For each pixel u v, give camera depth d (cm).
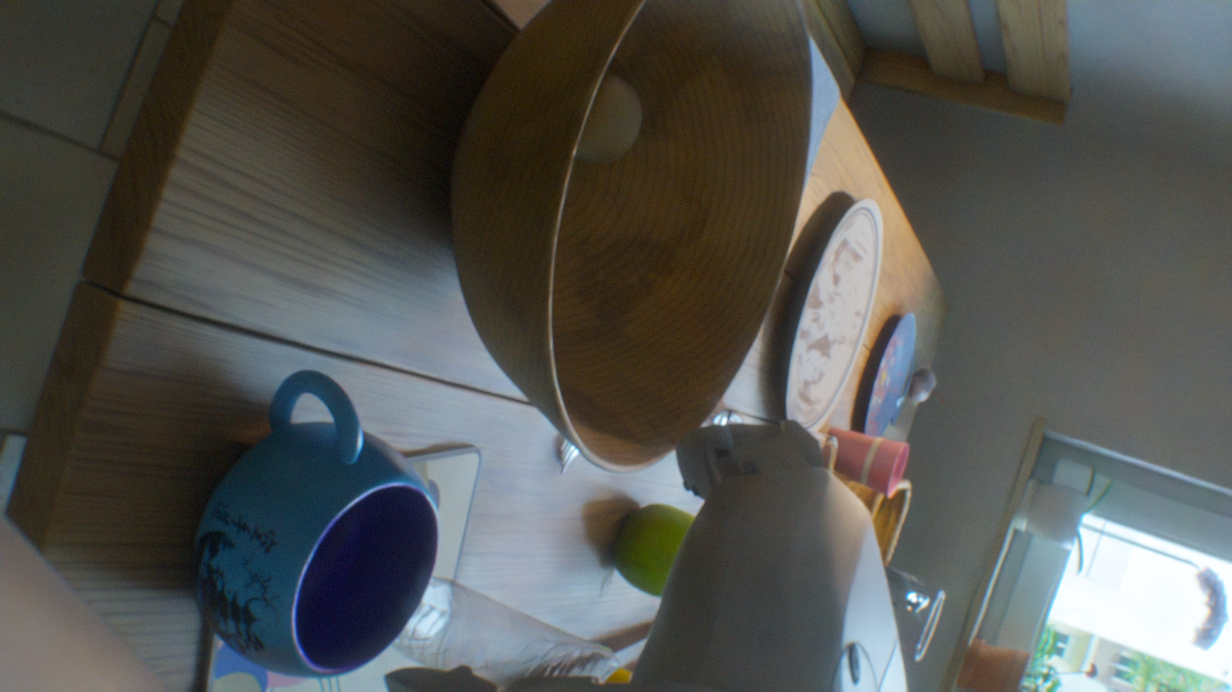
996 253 194.9
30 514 34.0
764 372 97.5
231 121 35.8
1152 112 169.7
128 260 33.9
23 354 105.3
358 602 45.5
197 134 34.6
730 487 22.8
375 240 44.8
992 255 195.2
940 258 199.4
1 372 103.4
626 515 78.5
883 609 22.1
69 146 103.2
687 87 55.5
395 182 44.8
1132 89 164.3
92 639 7.2
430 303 49.6
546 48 38.8
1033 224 192.8
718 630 18.2
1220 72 145.4
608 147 50.4
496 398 57.5
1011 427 188.2
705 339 57.6
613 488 74.9
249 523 36.8
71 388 34.1
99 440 34.5
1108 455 189.3
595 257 57.0
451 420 54.1
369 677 53.3
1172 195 182.6
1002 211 195.8
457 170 42.5
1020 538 197.7
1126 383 180.8
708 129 57.1
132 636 38.2
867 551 21.7
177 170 34.3
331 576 46.1
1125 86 164.3
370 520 46.6
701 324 57.9
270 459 38.4
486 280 40.5
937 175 202.4
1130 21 142.3
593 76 35.7
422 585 44.1
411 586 44.6
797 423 28.4
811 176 93.3
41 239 103.5
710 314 58.2
